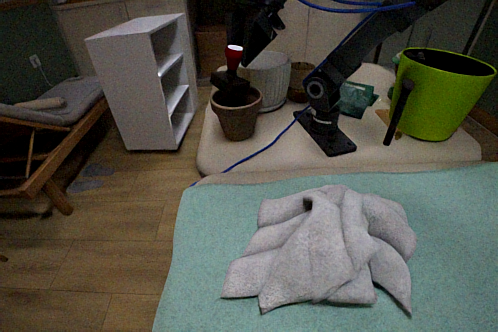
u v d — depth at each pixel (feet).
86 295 2.806
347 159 1.640
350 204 0.956
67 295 2.793
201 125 5.883
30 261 3.142
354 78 2.737
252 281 0.934
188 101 5.742
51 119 3.623
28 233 3.521
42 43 5.379
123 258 3.234
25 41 4.882
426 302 0.886
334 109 1.710
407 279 0.891
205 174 1.679
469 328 0.798
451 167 1.528
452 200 1.286
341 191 1.035
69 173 4.670
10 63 4.528
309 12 6.169
